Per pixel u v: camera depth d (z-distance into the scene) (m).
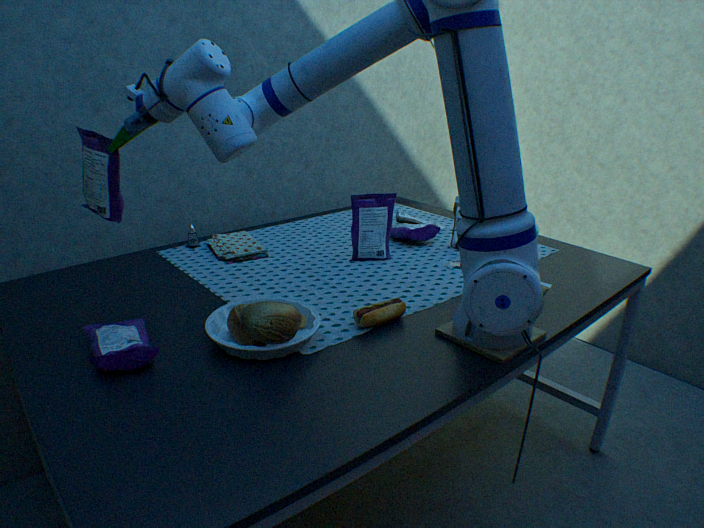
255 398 1.042
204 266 1.725
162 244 1.975
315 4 2.109
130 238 1.882
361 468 0.919
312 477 0.834
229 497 0.784
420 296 1.524
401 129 2.641
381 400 1.044
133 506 0.749
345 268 1.726
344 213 2.361
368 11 2.297
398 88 2.550
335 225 2.184
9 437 1.736
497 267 0.976
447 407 1.036
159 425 0.946
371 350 1.232
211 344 1.244
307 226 2.165
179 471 0.833
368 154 2.542
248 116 1.144
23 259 1.638
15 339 1.218
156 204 1.915
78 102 1.622
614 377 1.910
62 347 1.197
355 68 1.119
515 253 0.974
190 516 0.740
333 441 0.923
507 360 1.182
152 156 1.852
